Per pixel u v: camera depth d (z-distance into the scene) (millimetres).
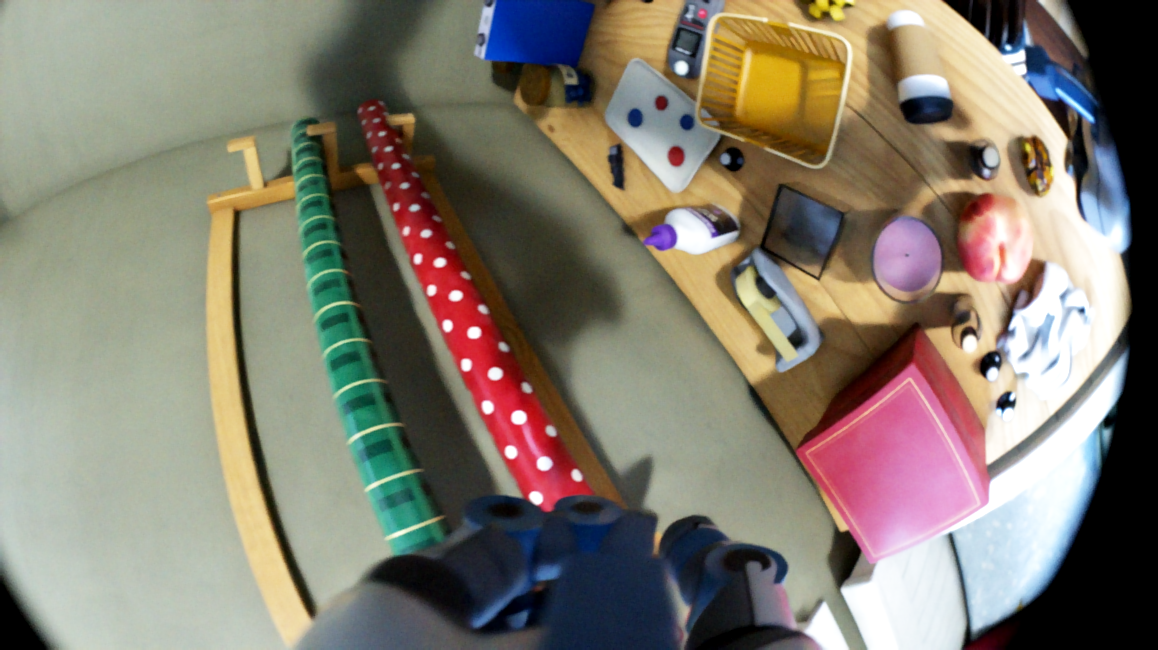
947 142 189
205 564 181
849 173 306
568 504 99
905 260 235
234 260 391
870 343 314
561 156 747
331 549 243
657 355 484
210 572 179
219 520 216
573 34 578
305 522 250
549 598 86
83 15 165
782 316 402
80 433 175
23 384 137
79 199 330
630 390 438
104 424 201
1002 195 127
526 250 543
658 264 608
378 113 503
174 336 303
